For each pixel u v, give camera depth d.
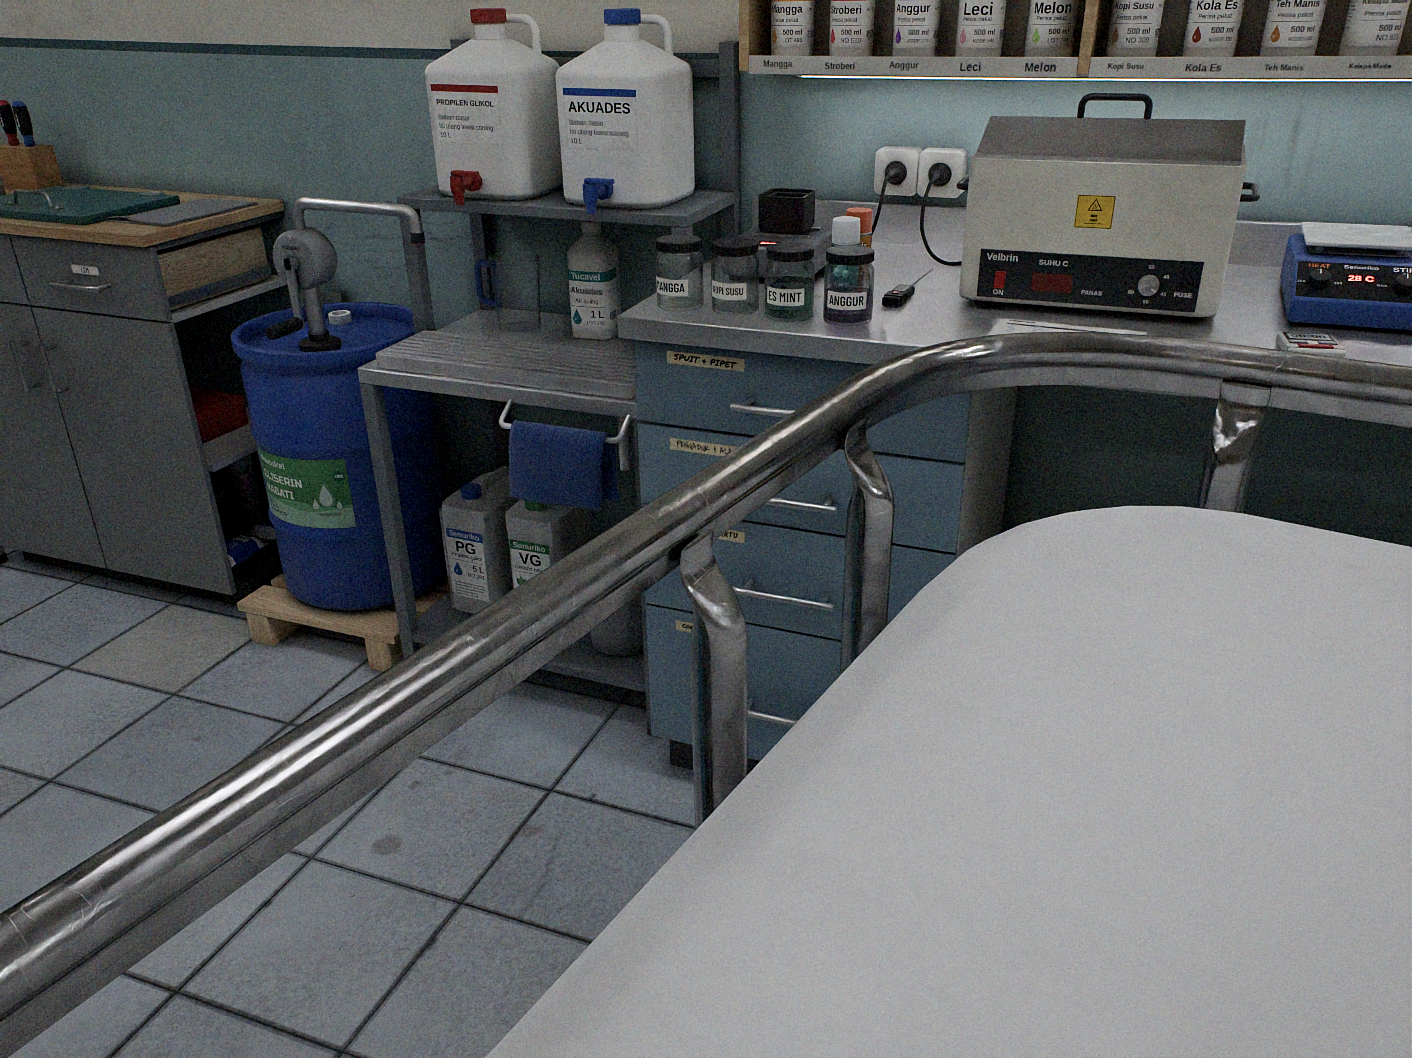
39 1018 0.253
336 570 2.451
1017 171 1.611
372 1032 1.649
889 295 1.734
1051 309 1.704
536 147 2.115
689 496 0.438
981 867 0.306
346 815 2.068
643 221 2.012
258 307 2.780
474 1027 1.652
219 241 2.491
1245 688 0.378
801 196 1.925
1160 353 0.603
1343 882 0.299
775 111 2.116
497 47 2.065
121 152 2.735
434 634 2.394
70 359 2.520
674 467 1.829
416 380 2.108
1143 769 0.341
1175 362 0.601
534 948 1.781
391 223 2.535
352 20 2.363
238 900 1.887
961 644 0.424
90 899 0.255
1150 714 0.365
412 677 0.328
